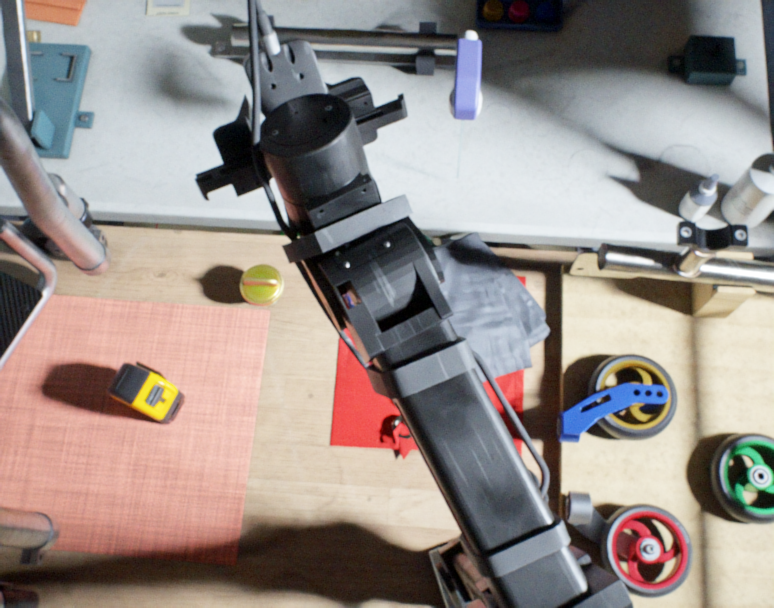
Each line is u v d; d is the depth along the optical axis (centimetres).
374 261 51.7
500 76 115.3
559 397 101.0
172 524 97.1
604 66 115.4
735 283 92.9
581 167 110.6
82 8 120.0
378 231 53.6
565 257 106.6
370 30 112.2
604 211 108.5
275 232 181.8
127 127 114.0
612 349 100.8
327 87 65.0
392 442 99.2
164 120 114.2
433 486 98.0
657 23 117.4
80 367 103.3
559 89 114.4
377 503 97.5
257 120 52.1
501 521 50.5
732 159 110.5
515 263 106.5
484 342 100.5
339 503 97.6
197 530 96.8
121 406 101.6
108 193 110.9
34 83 114.7
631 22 117.6
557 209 108.8
